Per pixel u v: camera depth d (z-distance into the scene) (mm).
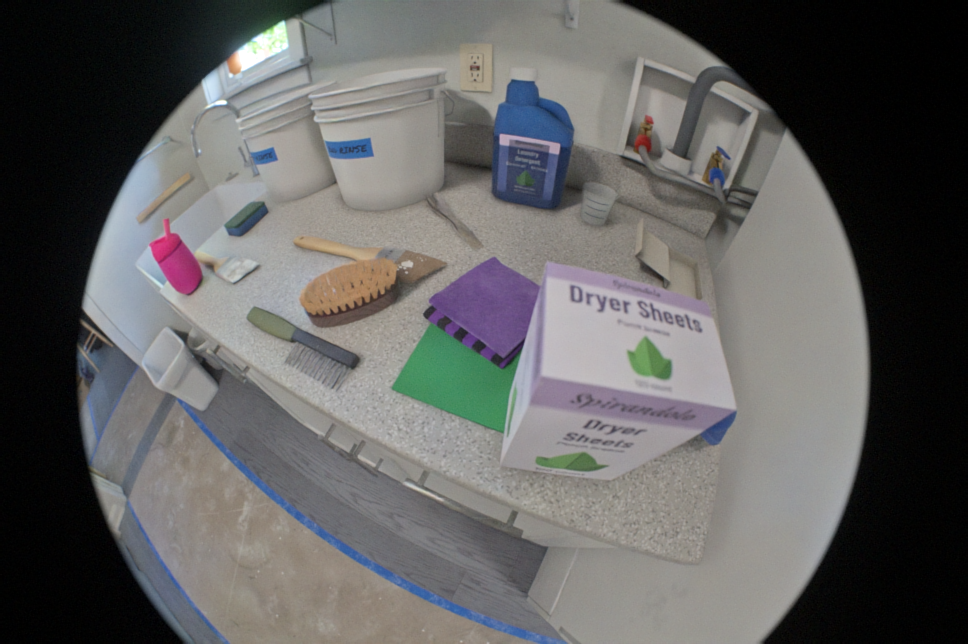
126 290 808
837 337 142
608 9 219
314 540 1002
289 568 930
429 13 317
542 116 359
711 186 380
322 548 988
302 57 424
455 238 453
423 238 455
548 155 407
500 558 994
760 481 212
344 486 1124
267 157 453
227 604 788
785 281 241
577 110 427
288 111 381
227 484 1084
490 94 462
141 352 993
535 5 260
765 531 172
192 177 920
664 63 267
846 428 113
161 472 1062
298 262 438
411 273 396
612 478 264
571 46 316
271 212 546
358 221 491
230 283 425
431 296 365
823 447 137
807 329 192
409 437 295
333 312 352
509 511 494
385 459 640
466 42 368
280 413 1280
